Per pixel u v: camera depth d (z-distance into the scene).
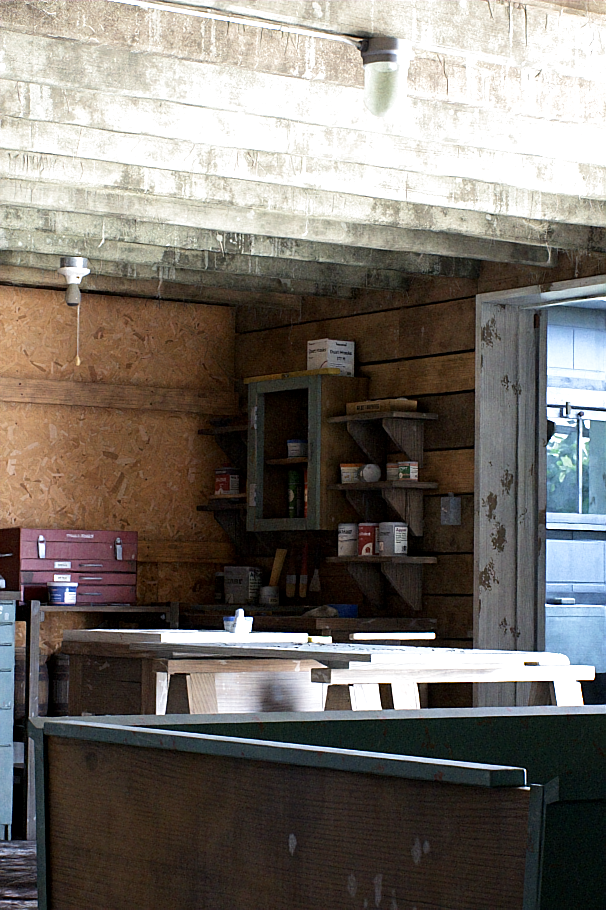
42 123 6.291
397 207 7.451
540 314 8.840
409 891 2.008
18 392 9.440
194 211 7.489
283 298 9.615
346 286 9.322
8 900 7.110
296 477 9.451
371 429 9.080
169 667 6.573
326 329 9.510
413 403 8.885
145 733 2.340
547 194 7.281
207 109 6.114
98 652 7.246
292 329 9.712
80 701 7.349
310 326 9.604
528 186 6.720
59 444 9.577
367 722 2.812
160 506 9.835
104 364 9.711
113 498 9.709
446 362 8.847
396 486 8.740
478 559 8.628
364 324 9.295
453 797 1.964
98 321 9.704
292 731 2.750
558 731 2.978
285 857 2.165
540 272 8.418
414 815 2.007
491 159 6.637
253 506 9.440
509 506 8.717
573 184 6.807
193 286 9.371
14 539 9.125
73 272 8.209
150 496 9.810
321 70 5.337
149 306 9.845
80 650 7.340
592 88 5.795
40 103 5.839
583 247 7.890
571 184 6.803
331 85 5.850
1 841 8.767
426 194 7.013
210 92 5.646
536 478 8.815
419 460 8.917
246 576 9.643
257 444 9.450
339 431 9.154
